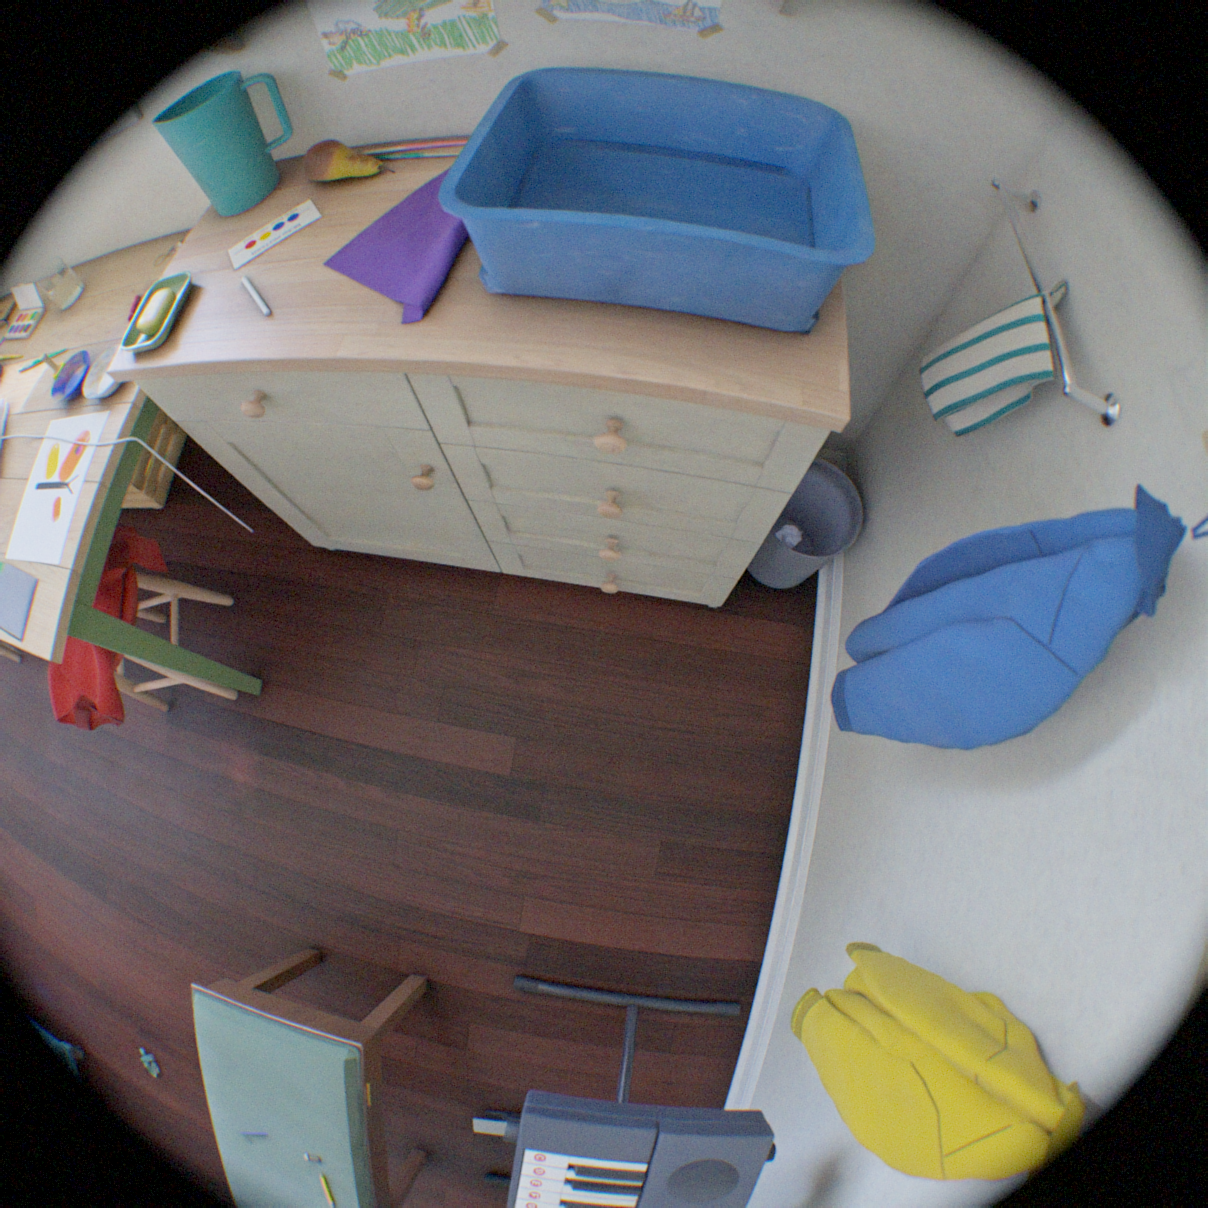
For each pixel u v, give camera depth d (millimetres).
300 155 680
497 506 983
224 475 1490
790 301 522
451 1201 1043
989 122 464
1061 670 395
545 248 502
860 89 495
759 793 1310
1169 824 306
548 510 969
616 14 453
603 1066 1164
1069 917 398
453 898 1257
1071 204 433
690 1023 1189
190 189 710
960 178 578
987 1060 312
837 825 1077
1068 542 399
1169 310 316
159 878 1240
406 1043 1169
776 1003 1111
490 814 1301
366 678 1366
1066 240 463
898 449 1048
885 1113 385
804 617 1397
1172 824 302
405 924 1241
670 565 1124
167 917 1215
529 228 474
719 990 1208
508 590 1411
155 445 1509
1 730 1312
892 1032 454
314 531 1245
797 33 436
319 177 621
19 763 1290
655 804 1306
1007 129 461
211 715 1342
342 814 1296
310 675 1367
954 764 704
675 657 1377
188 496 1478
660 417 676
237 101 473
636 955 1230
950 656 529
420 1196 1043
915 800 792
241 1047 714
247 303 601
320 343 581
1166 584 358
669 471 785
